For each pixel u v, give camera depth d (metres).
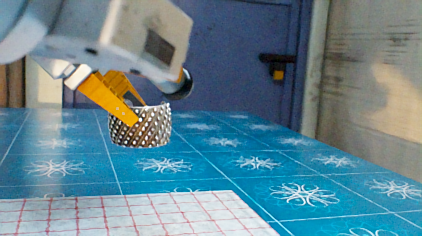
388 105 1.431
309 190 0.610
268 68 1.803
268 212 0.516
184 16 0.216
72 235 0.413
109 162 0.686
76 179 0.592
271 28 1.776
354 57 1.612
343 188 0.629
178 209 0.497
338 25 1.715
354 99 1.608
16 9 0.157
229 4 1.706
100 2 0.177
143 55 0.192
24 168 0.625
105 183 0.583
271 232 0.450
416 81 1.312
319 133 1.839
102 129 0.940
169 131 0.479
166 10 0.201
